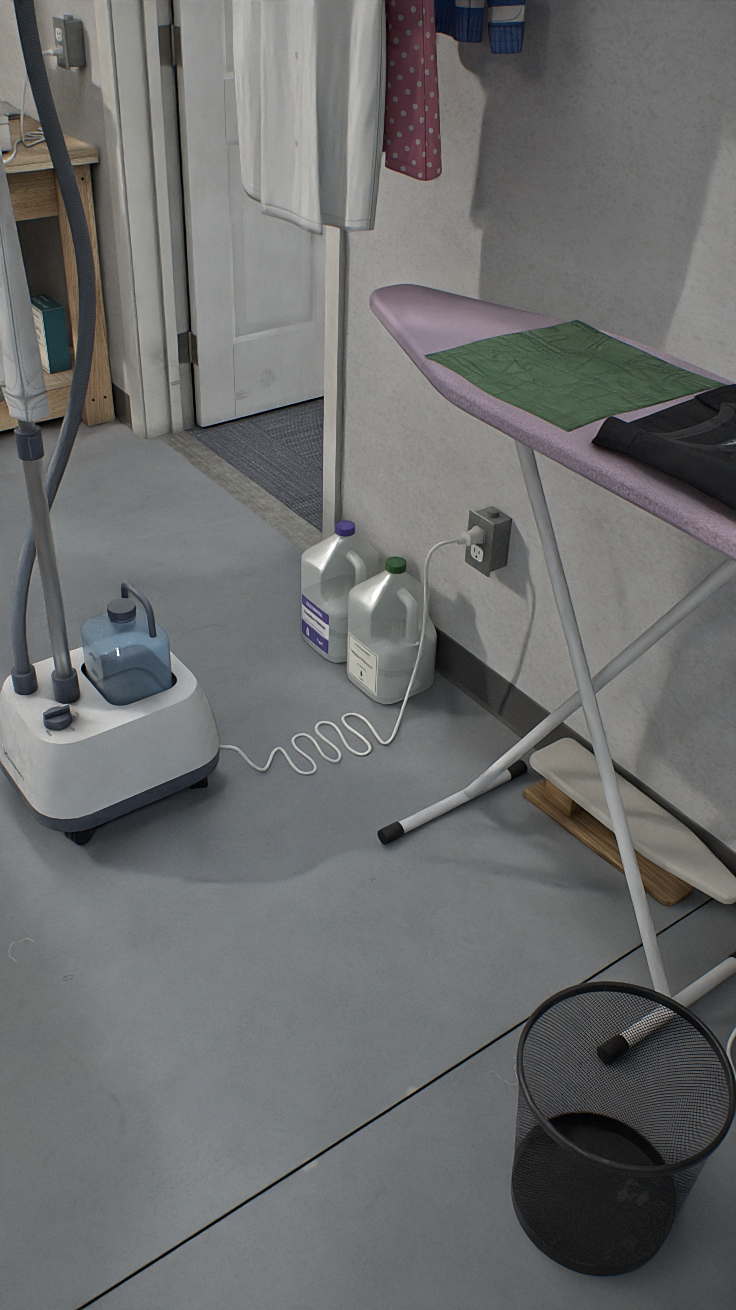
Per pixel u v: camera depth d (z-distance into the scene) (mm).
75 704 1978
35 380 1361
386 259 2171
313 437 3406
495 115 1823
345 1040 1723
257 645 2540
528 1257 1467
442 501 2279
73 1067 1669
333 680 2446
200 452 3295
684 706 1914
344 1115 1622
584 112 1678
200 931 1883
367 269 2230
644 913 1728
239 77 1785
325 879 1985
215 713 2342
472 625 2334
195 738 2031
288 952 1854
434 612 2431
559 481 1983
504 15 1590
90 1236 1470
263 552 2862
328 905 1937
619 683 2028
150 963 1826
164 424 3368
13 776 2016
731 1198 1539
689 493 1256
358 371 2368
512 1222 1504
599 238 1734
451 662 2435
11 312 1298
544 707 2228
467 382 1487
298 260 3316
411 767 2228
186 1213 1499
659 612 1890
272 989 1794
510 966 1846
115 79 2798
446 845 2061
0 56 3325
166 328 3204
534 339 1619
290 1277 1437
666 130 1574
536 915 1934
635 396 1466
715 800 1927
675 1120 1632
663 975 1748
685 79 1523
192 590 2711
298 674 2459
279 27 1647
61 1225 1480
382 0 1477
